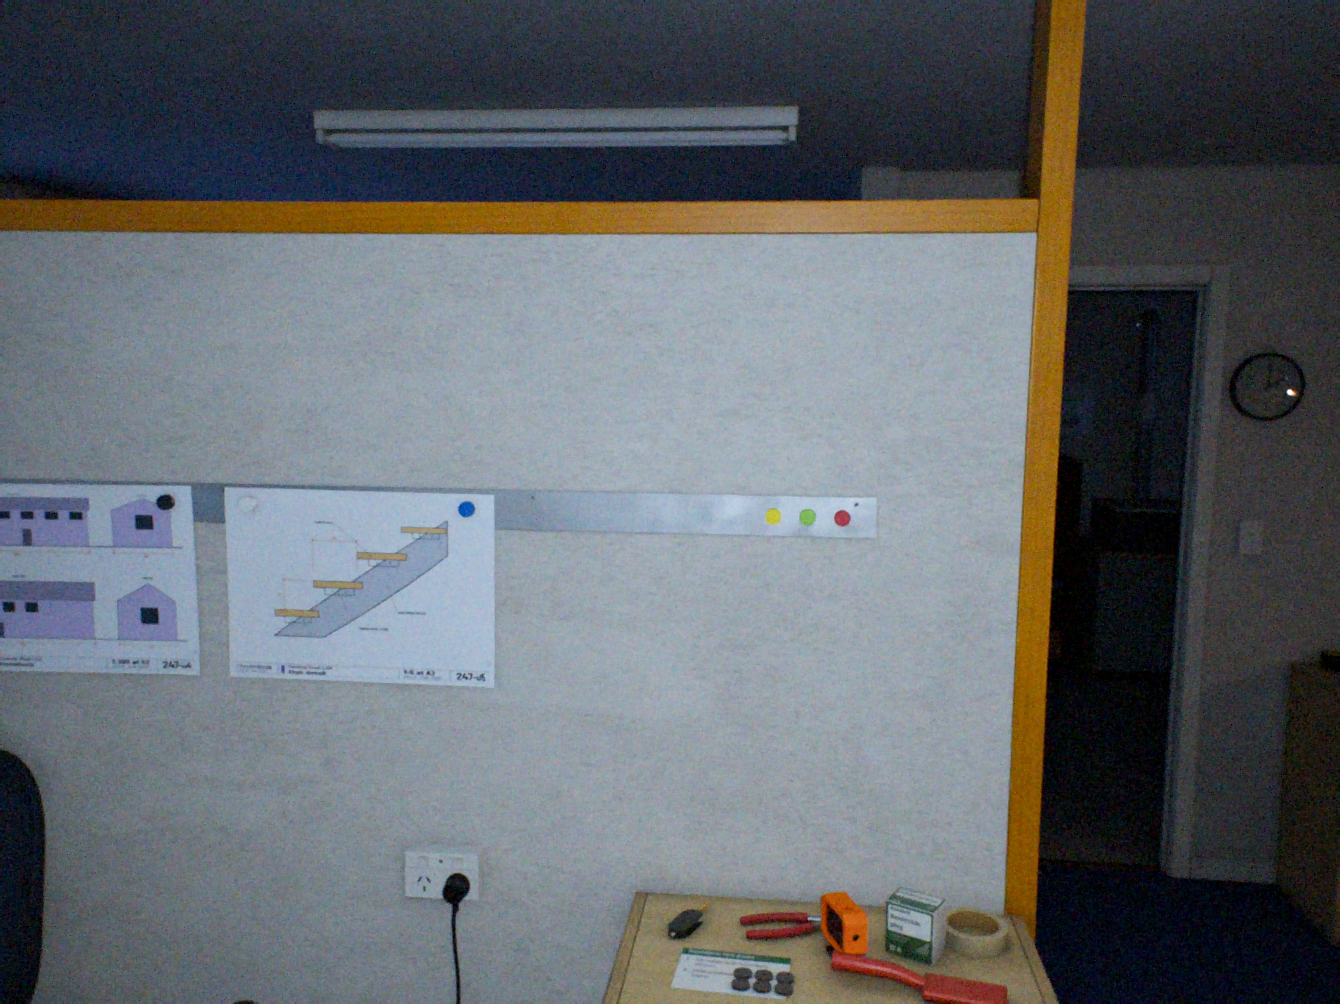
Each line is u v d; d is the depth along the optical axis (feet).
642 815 5.847
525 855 5.940
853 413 5.481
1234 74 8.428
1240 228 12.425
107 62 8.405
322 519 5.807
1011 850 5.660
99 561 5.957
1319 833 12.182
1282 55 7.924
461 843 5.967
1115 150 11.391
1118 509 20.984
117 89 9.252
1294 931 12.172
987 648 5.559
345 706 5.936
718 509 5.596
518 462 5.679
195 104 9.732
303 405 5.754
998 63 8.092
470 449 5.695
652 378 5.558
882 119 9.952
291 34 7.559
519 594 5.765
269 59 8.205
